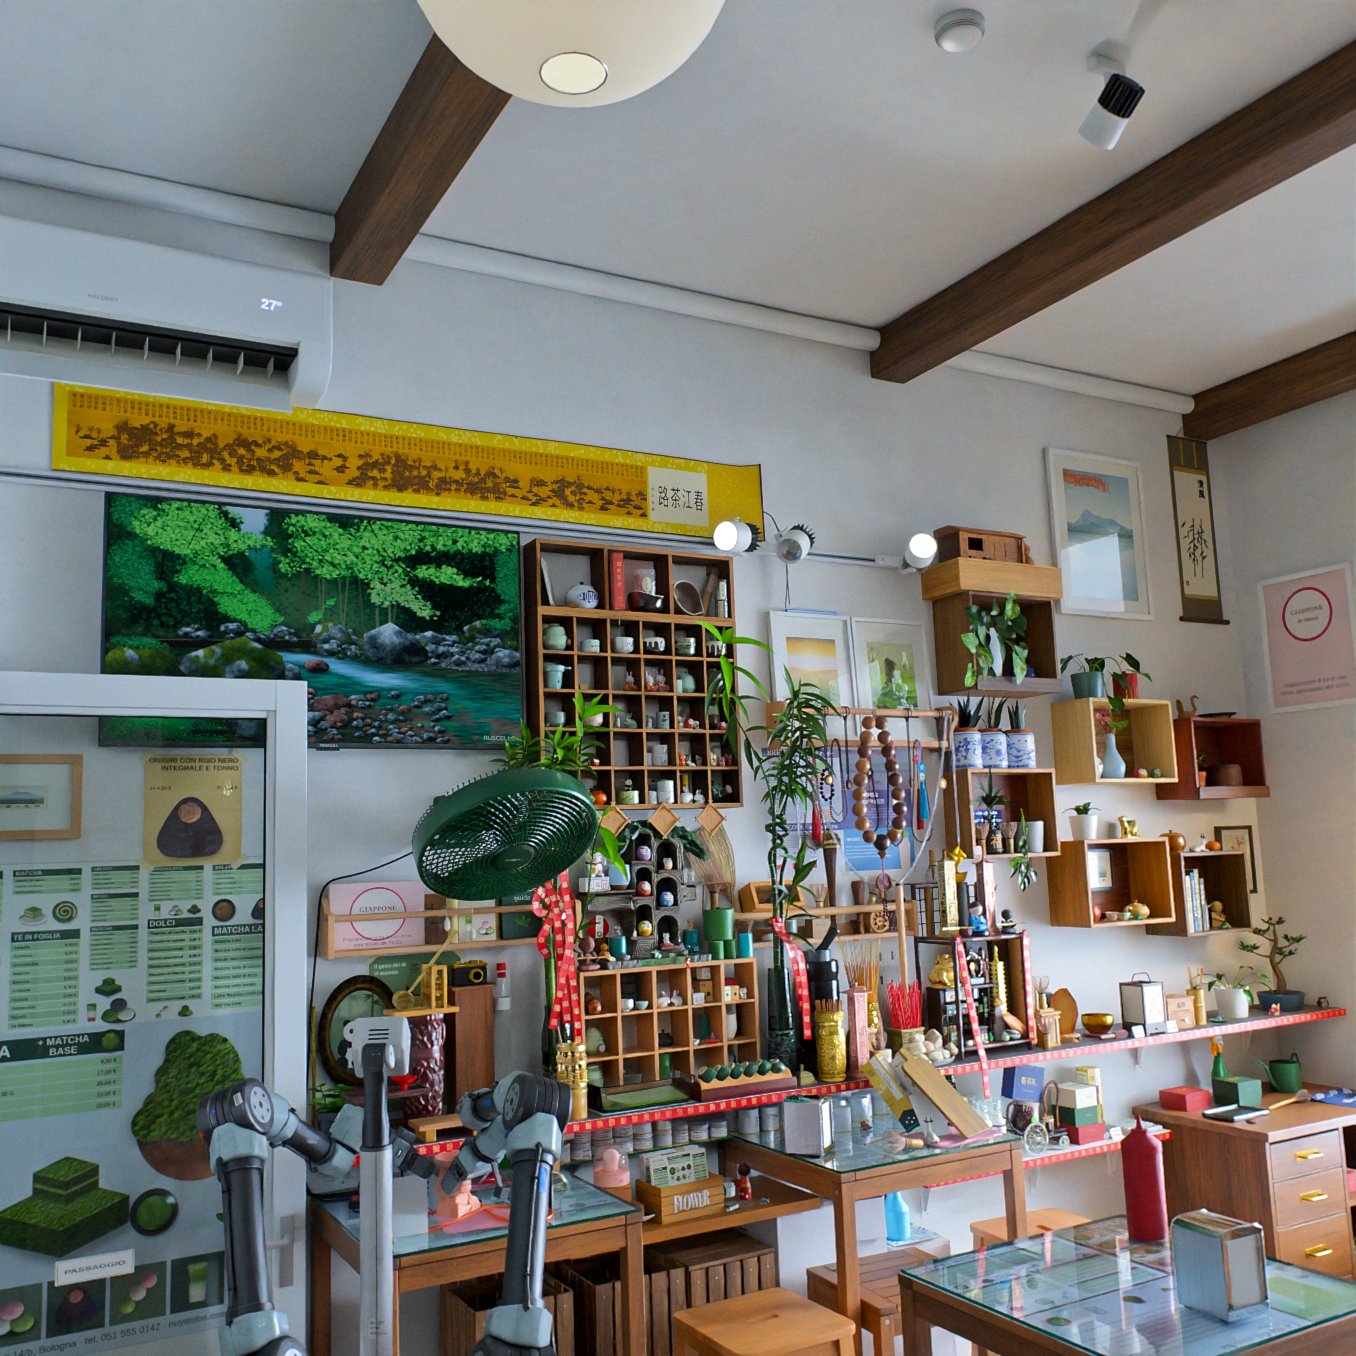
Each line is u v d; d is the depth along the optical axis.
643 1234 3.194
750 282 4.003
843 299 4.152
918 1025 3.935
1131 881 4.695
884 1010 4.095
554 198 3.449
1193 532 5.151
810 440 4.263
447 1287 3.222
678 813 3.826
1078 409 4.925
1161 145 3.296
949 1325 2.316
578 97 1.615
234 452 3.322
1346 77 2.895
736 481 4.085
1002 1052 4.042
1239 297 4.251
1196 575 5.124
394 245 3.348
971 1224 3.760
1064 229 3.644
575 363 3.861
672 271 3.907
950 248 3.824
